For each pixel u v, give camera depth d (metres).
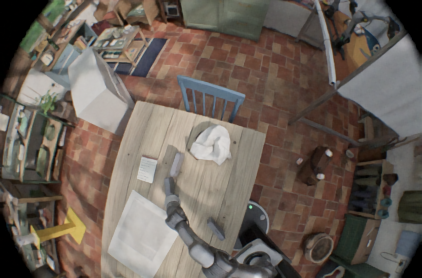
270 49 1.912
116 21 1.670
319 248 1.456
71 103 1.765
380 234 1.051
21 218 0.693
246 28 1.696
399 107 0.575
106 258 0.792
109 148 1.673
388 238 0.890
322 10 1.015
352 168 1.679
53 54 0.961
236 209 0.873
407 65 0.297
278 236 1.555
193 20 1.735
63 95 1.653
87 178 1.610
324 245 1.427
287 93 1.806
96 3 1.309
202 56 1.867
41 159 1.287
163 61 1.853
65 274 1.305
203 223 0.858
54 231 1.056
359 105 0.886
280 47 1.926
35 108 1.156
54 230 1.068
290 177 1.656
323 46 1.872
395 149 1.185
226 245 0.839
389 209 1.062
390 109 0.656
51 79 1.292
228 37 1.930
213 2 1.374
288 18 1.663
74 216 1.506
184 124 0.941
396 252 0.628
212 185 0.892
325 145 1.718
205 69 1.835
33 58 0.755
